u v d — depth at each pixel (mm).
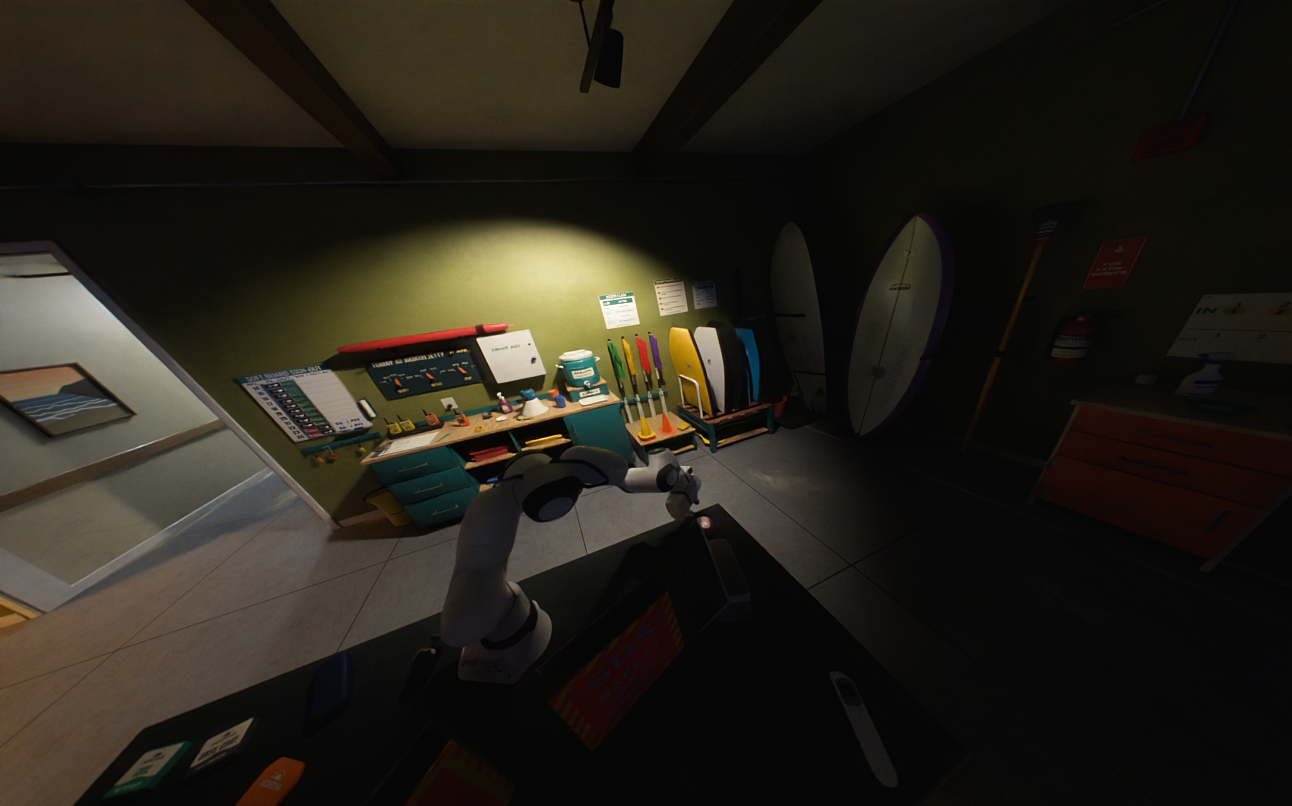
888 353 2057
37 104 1074
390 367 1963
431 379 2048
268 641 1437
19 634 1672
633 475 878
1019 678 973
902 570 1361
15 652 1564
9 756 1132
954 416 2173
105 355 2457
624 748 535
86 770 1062
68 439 2117
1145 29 1152
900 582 1311
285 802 526
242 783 557
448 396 2168
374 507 2258
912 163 1891
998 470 1887
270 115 1275
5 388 1946
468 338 2078
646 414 2850
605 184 2049
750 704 568
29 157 1256
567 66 1232
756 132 2004
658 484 819
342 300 1774
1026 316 1688
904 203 1998
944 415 2228
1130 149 1259
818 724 531
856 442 2348
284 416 1857
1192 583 1162
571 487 564
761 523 1730
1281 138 1022
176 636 1529
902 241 1835
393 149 1629
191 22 879
